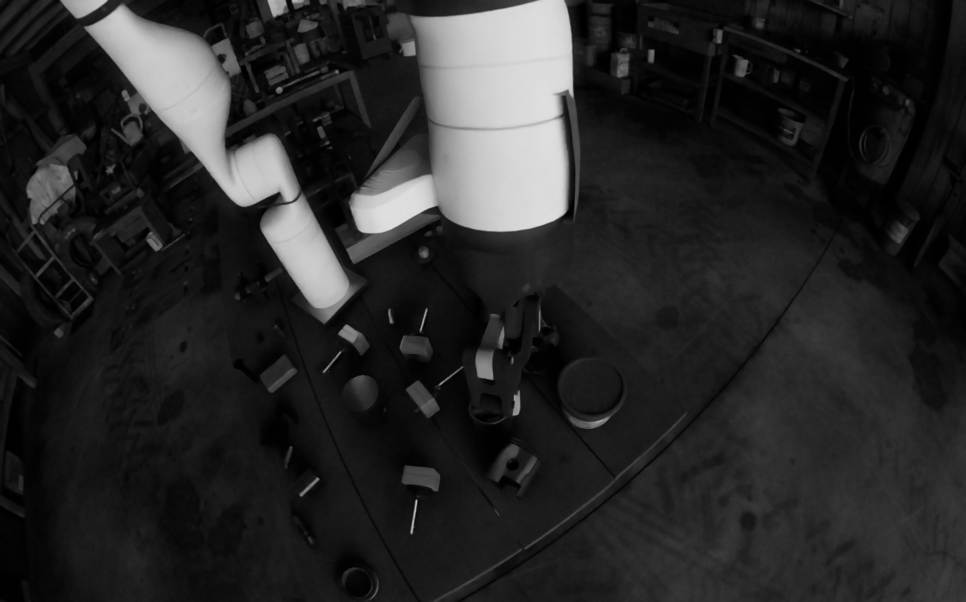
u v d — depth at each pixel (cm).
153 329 190.8
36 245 258.0
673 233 182.5
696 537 95.6
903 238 135.9
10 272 202.4
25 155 243.6
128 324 199.0
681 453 115.2
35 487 112.5
